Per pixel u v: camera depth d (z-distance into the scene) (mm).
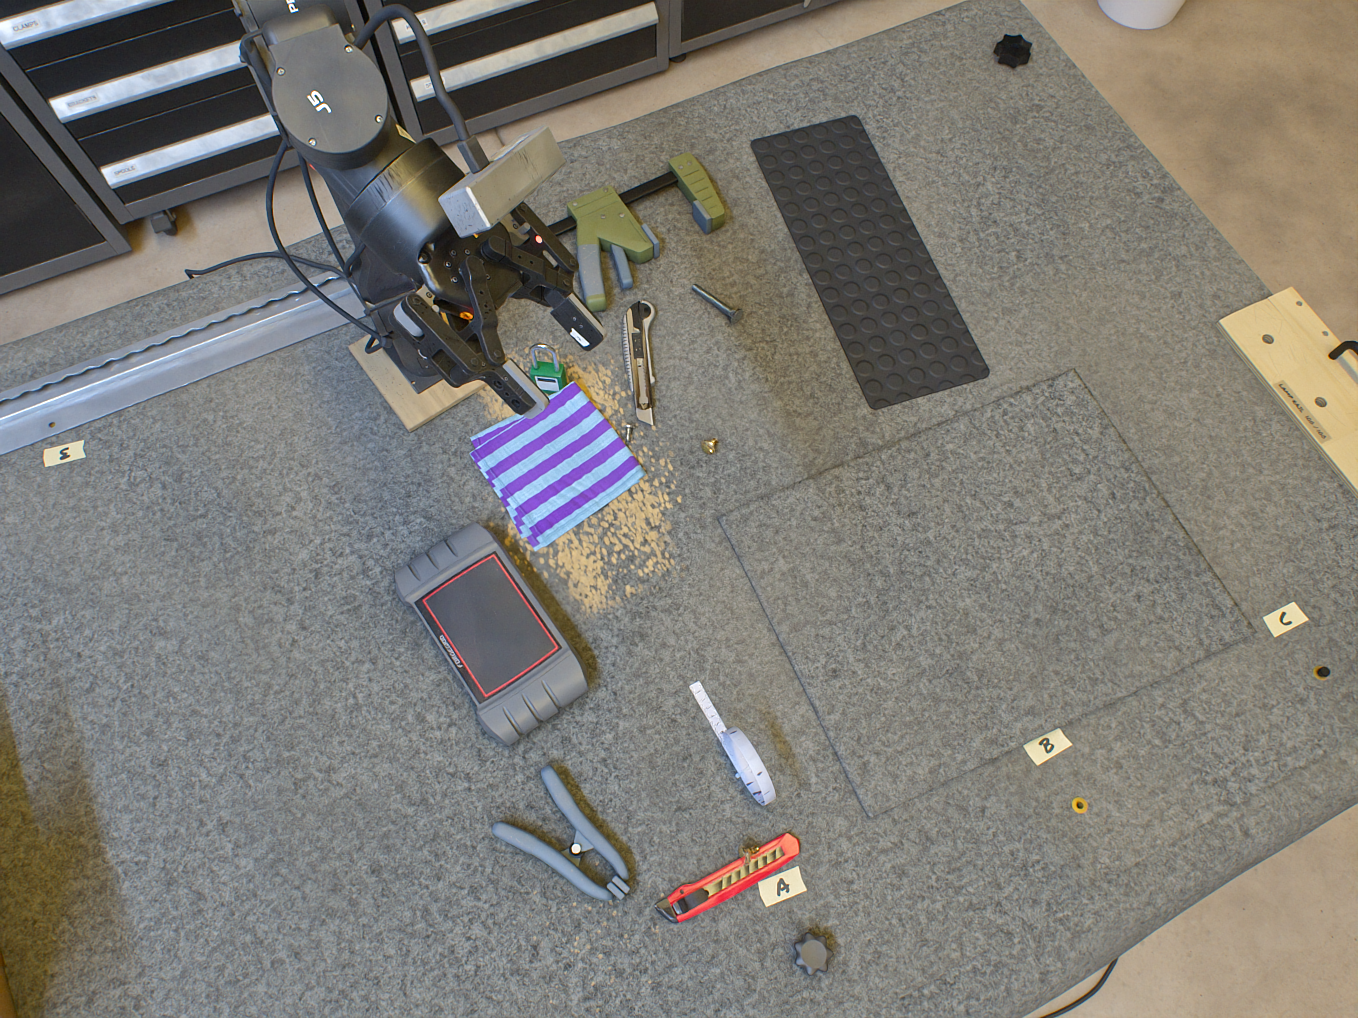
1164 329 1235
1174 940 1693
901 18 2546
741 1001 935
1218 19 2555
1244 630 1077
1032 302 1249
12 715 1034
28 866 976
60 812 997
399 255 583
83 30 1748
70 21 1701
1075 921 964
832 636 1070
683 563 1107
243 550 1109
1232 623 1080
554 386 1171
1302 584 1104
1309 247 2272
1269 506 1142
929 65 1407
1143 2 2463
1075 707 1042
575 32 2202
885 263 1267
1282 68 2490
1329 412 1181
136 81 1856
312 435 1166
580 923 960
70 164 1995
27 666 1055
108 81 1844
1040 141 1353
